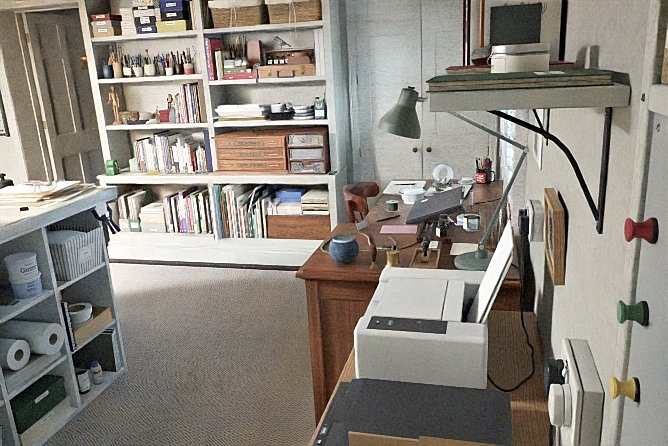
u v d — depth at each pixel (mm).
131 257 4598
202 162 4340
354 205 2883
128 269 4352
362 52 4028
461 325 1302
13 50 4891
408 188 2957
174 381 2767
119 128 4425
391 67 4019
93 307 2768
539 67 843
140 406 2579
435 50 3911
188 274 4176
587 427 742
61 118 5419
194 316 3471
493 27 1188
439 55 3914
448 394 1215
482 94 664
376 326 1319
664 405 437
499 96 660
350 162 4282
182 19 4065
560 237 1081
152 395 2660
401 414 1157
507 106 661
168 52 4286
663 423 438
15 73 4916
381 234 2213
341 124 4135
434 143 4082
